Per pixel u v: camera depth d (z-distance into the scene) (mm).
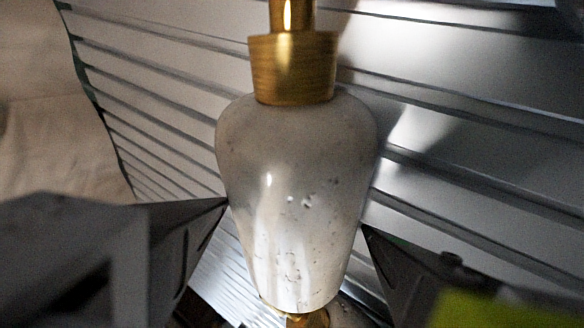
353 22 95
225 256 314
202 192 255
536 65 73
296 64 57
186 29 149
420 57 88
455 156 98
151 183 337
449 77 86
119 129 303
